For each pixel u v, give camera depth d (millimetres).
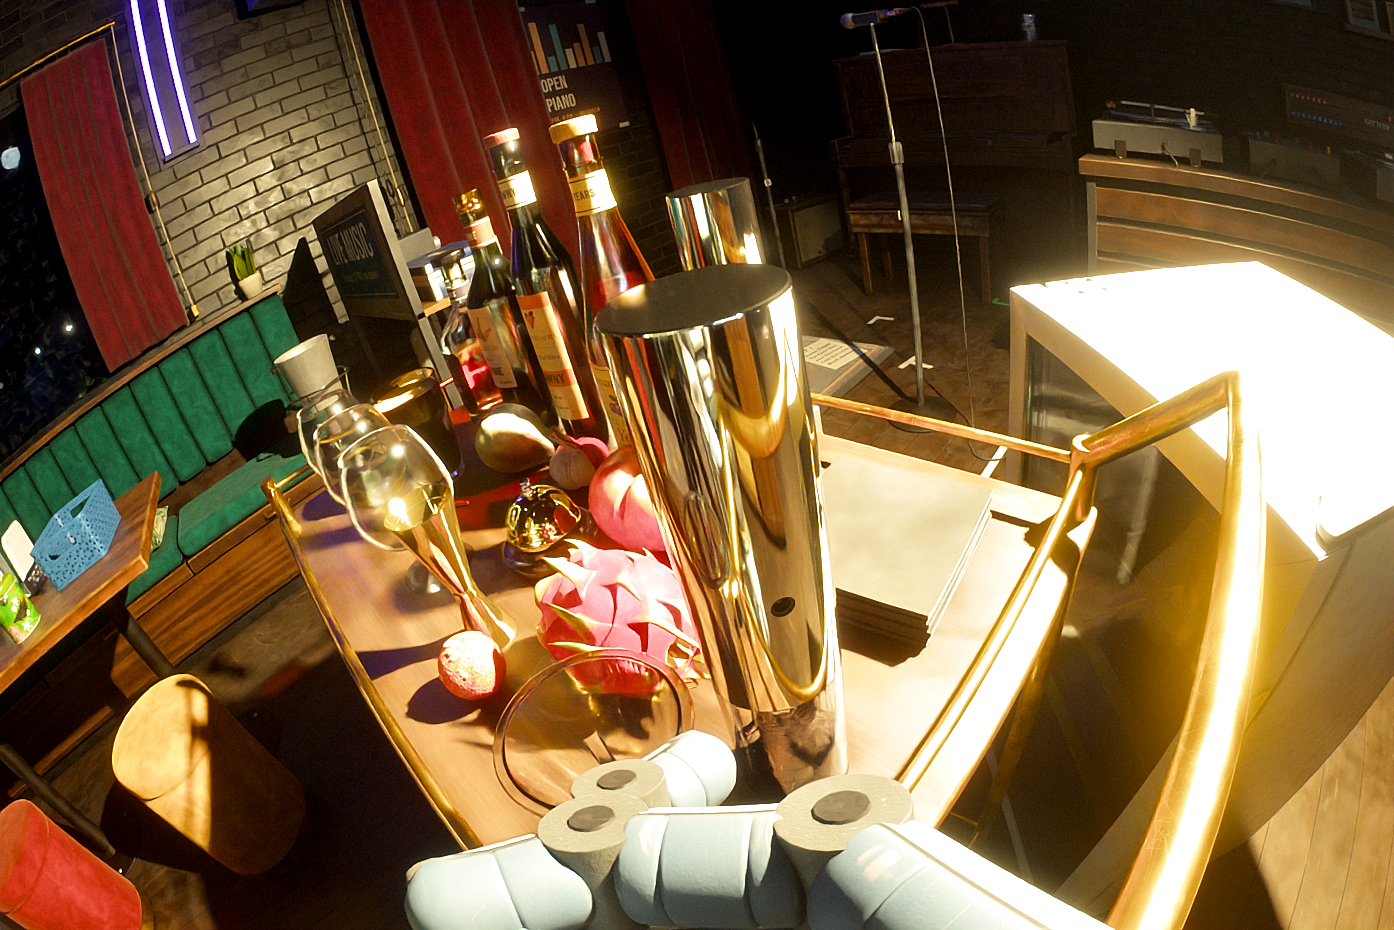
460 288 688
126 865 954
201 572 1678
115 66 1272
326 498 702
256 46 1700
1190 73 1947
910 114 3081
